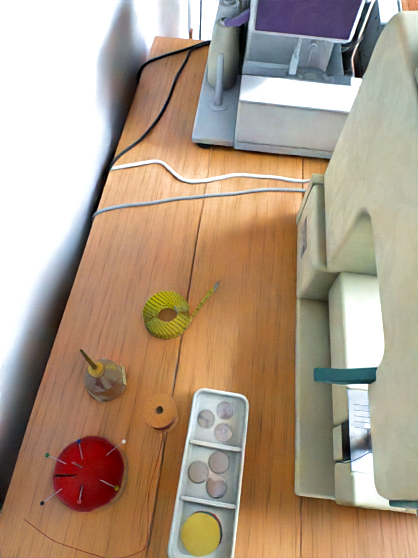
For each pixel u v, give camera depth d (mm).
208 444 400
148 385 439
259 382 444
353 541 373
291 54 589
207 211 561
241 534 374
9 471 427
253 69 568
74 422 419
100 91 571
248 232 546
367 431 334
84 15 479
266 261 523
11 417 420
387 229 268
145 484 392
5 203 362
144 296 493
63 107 457
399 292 239
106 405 428
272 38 571
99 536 369
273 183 590
